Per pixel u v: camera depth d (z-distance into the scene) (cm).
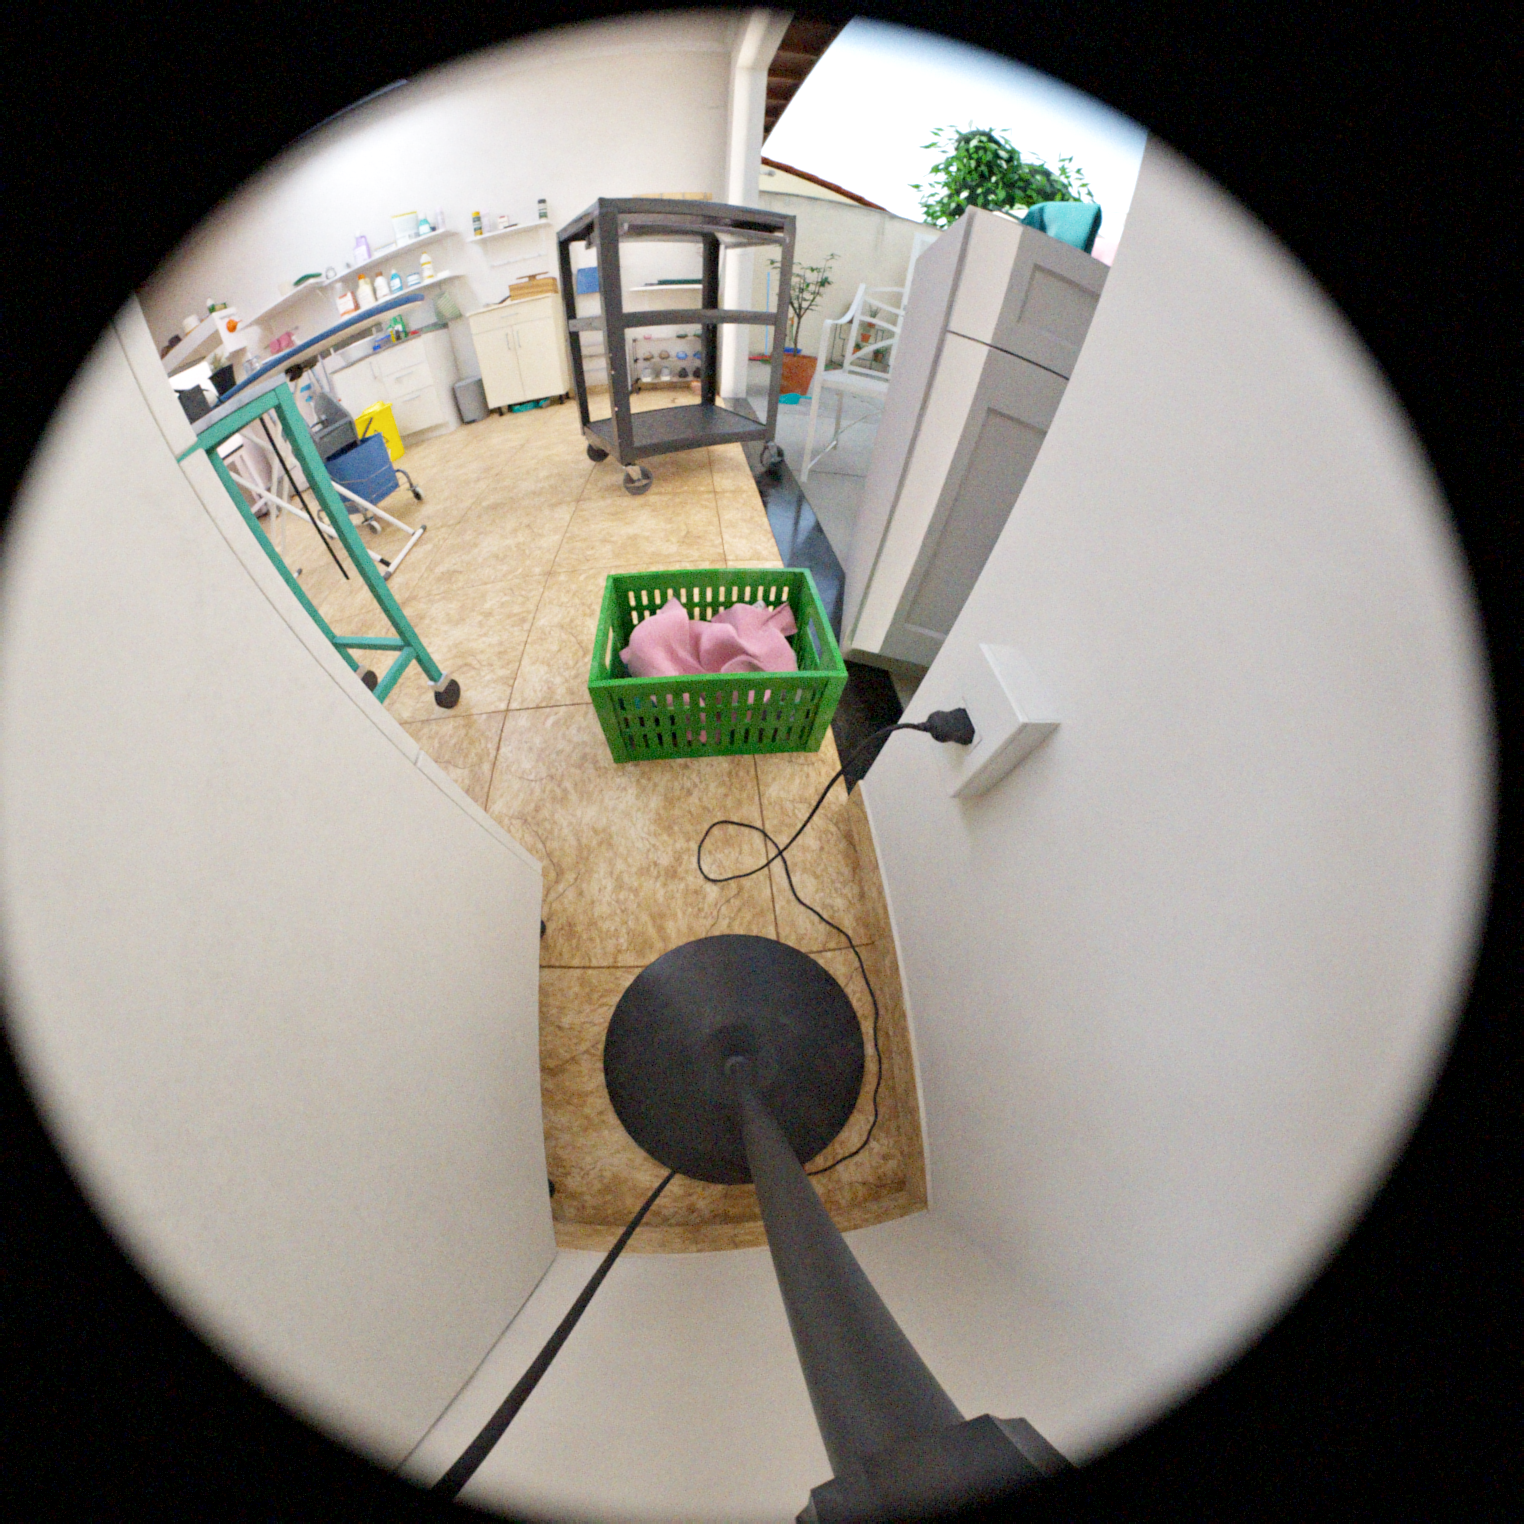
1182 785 16.2
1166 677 16.7
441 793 33.1
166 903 7.4
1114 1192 13.9
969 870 40.0
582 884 67.1
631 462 122.3
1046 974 27.4
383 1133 16.6
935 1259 25.9
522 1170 32.1
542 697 86.1
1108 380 13.3
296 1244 6.1
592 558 113.3
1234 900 12.2
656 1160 45.6
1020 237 15.3
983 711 30.6
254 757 13.4
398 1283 10.2
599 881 67.5
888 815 60.3
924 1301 19.6
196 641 9.2
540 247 133.5
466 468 166.6
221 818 11.1
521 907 48.4
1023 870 31.5
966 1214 29.7
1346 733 5.9
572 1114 48.9
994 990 34.2
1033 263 17.4
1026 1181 23.1
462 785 74.9
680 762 79.4
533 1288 23.0
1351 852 5.6
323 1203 9.4
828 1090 50.8
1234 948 11.7
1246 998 10.2
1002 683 27.9
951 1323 15.3
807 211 207.2
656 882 68.0
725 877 68.9
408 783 28.1
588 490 139.8
